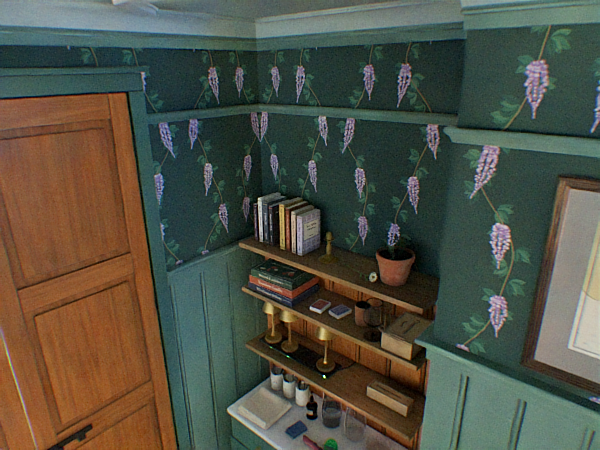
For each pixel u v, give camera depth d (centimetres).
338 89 180.5
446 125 153.8
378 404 187.6
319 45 180.0
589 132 97.2
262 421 218.6
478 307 127.0
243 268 231.2
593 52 92.8
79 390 169.6
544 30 97.8
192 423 226.7
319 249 201.5
